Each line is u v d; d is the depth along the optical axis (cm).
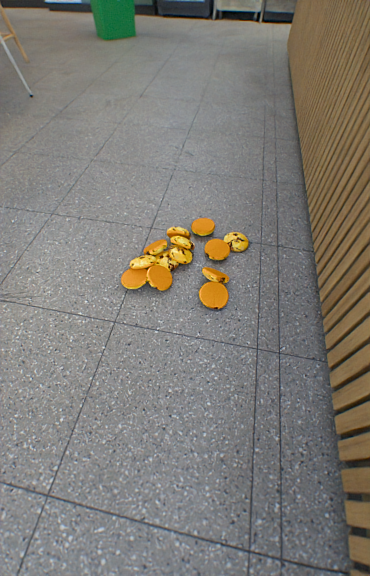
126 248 95.9
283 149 137.5
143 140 142.8
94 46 250.2
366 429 47.7
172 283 86.8
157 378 68.8
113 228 102.1
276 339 75.2
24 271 89.6
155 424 62.5
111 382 68.2
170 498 54.4
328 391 66.9
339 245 68.4
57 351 73.0
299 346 74.0
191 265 91.2
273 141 142.5
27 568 48.1
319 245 81.3
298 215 106.8
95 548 50.0
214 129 150.5
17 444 60.0
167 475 56.7
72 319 78.9
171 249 89.1
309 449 59.5
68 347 73.7
